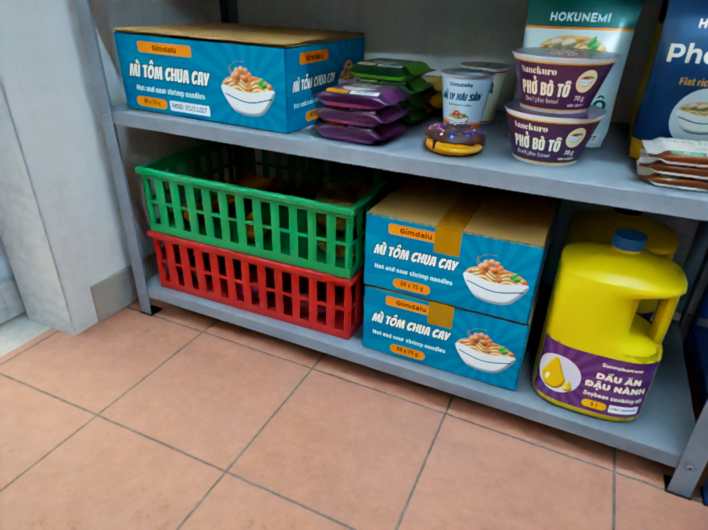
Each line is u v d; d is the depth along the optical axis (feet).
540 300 4.088
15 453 2.990
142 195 4.254
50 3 3.265
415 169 2.709
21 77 3.200
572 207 3.887
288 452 3.023
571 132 2.474
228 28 3.585
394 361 3.369
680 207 2.263
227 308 3.874
